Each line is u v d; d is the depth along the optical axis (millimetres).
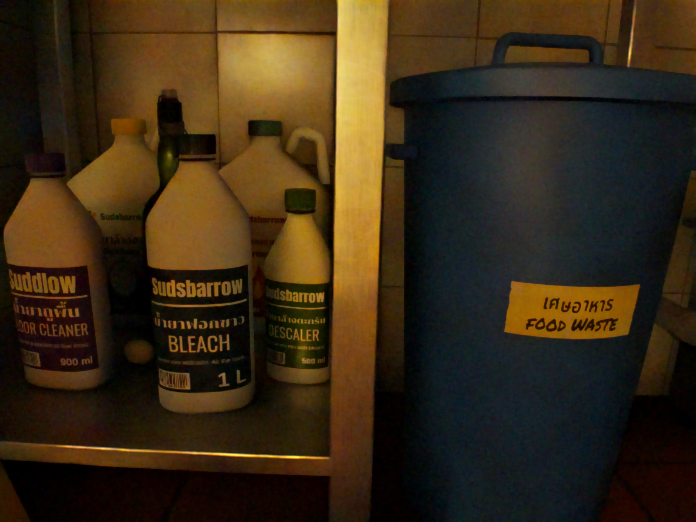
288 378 544
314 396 522
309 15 740
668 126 398
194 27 746
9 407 478
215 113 778
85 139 790
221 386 473
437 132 459
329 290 524
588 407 469
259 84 766
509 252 436
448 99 435
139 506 598
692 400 760
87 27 747
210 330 456
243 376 483
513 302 446
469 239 455
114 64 761
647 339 488
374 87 346
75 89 771
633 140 392
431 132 466
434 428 537
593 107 385
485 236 444
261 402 507
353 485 428
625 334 454
